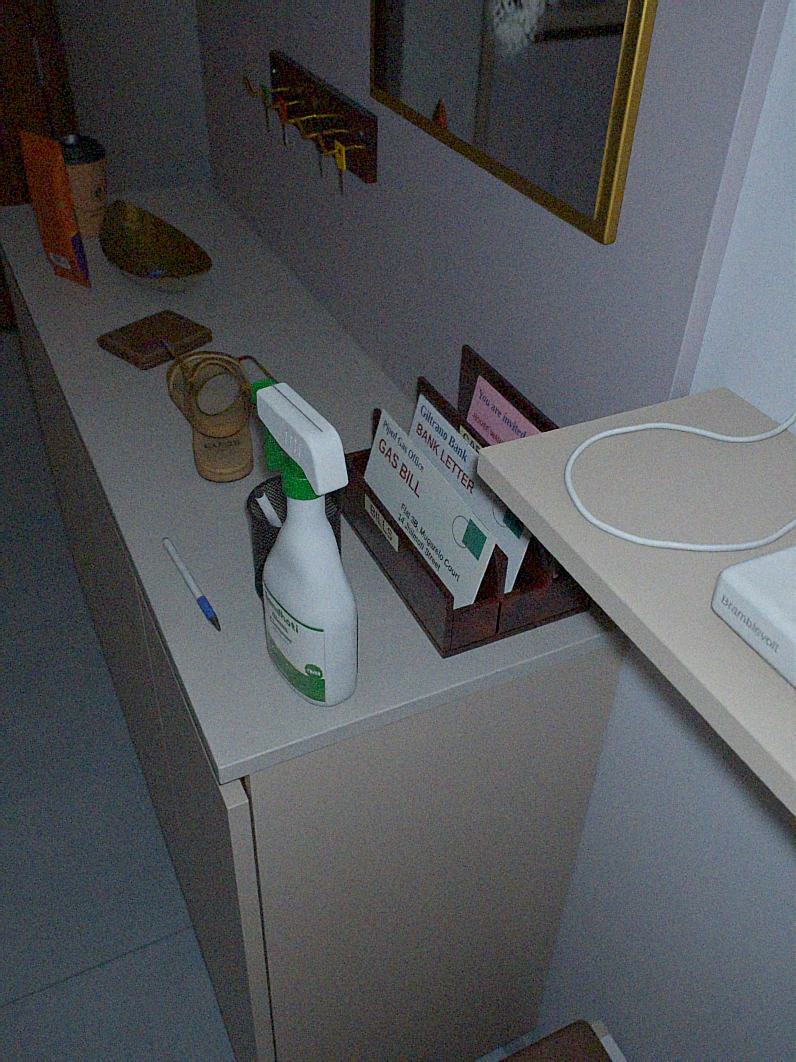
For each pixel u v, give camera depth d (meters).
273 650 0.784
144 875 1.653
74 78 2.761
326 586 0.707
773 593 0.463
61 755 1.842
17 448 2.636
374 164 1.062
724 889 0.844
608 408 0.787
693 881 0.885
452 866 0.976
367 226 1.131
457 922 1.052
